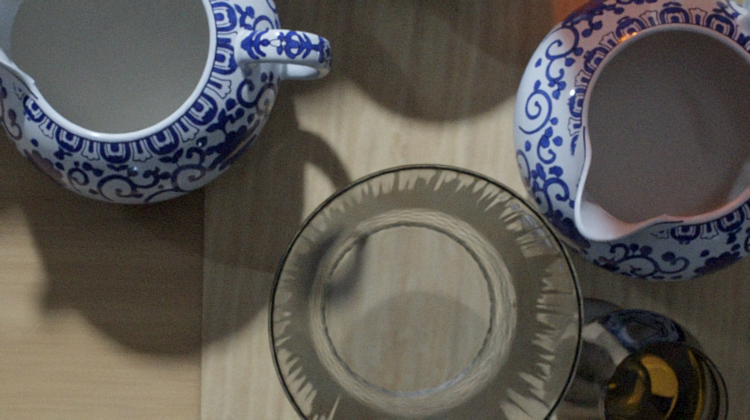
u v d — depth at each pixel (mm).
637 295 440
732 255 402
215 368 437
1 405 438
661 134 436
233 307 438
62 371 438
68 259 440
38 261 440
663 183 435
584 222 376
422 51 443
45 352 439
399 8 444
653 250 396
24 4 427
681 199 435
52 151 397
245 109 401
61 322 439
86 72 437
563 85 396
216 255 439
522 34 444
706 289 440
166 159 396
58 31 436
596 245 401
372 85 442
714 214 391
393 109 442
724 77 434
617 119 436
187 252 441
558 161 396
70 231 441
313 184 441
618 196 435
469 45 443
